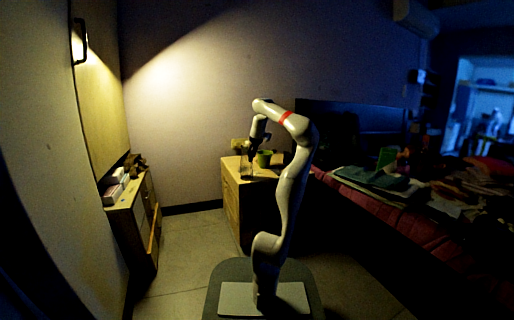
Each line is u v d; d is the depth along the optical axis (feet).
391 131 7.166
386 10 5.336
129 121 4.315
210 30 4.140
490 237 1.500
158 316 2.682
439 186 3.308
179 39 4.005
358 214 3.697
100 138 2.729
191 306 2.926
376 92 6.495
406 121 7.329
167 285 3.299
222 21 4.136
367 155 6.043
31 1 0.980
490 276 1.428
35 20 1.091
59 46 1.530
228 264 2.760
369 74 6.092
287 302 2.113
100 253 2.222
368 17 5.241
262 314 1.974
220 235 4.789
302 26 4.763
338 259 3.906
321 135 4.923
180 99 4.545
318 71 5.436
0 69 0.829
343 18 5.011
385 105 6.898
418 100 7.603
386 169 4.524
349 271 3.559
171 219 5.373
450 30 8.518
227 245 4.448
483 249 1.549
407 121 7.357
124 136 4.015
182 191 5.445
